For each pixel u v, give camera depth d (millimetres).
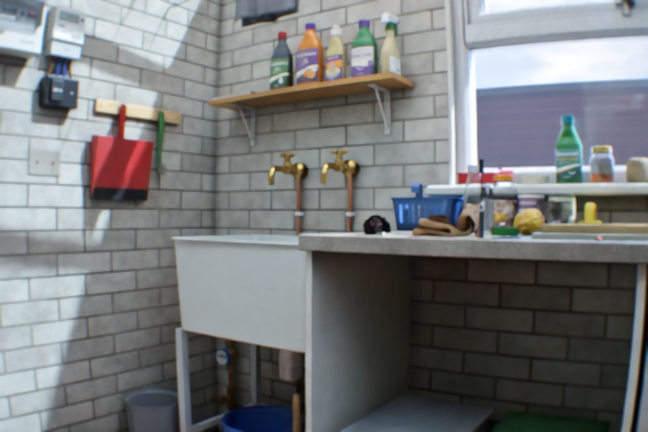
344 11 1964
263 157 2174
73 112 1731
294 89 1891
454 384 1739
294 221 2092
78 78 1739
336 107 1986
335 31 1870
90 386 1787
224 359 2177
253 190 2203
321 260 1363
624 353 1438
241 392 2252
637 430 916
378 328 1617
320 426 1367
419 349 1810
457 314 1737
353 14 1943
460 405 1515
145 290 2011
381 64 1740
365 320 1551
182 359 1761
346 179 1965
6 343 1520
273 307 1536
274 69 1999
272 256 1528
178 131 2139
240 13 1796
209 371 2290
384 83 1764
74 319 1745
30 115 1592
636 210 1426
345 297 1459
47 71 1633
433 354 1782
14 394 1529
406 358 1786
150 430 1767
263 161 2174
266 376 2175
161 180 2073
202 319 1700
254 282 1570
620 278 1452
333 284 1410
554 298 1563
